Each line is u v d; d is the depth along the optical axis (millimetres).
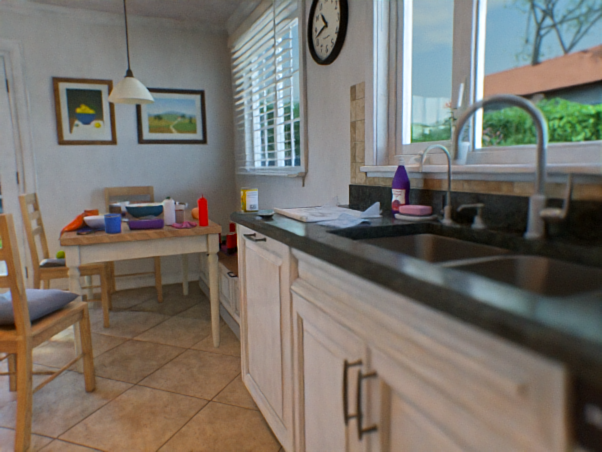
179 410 2002
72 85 3677
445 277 780
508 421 639
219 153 4224
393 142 1976
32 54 3558
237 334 2800
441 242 1440
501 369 647
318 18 2408
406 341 867
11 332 1788
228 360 2496
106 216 2365
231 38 3632
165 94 3971
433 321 769
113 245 2383
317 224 1485
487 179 1399
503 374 642
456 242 1378
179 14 3774
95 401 2099
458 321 672
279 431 1605
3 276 1711
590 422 528
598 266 979
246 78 3554
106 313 3047
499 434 651
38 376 2373
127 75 2863
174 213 2653
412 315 843
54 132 3668
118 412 2000
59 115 3654
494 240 1236
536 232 1148
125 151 3896
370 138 2001
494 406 656
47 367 2474
